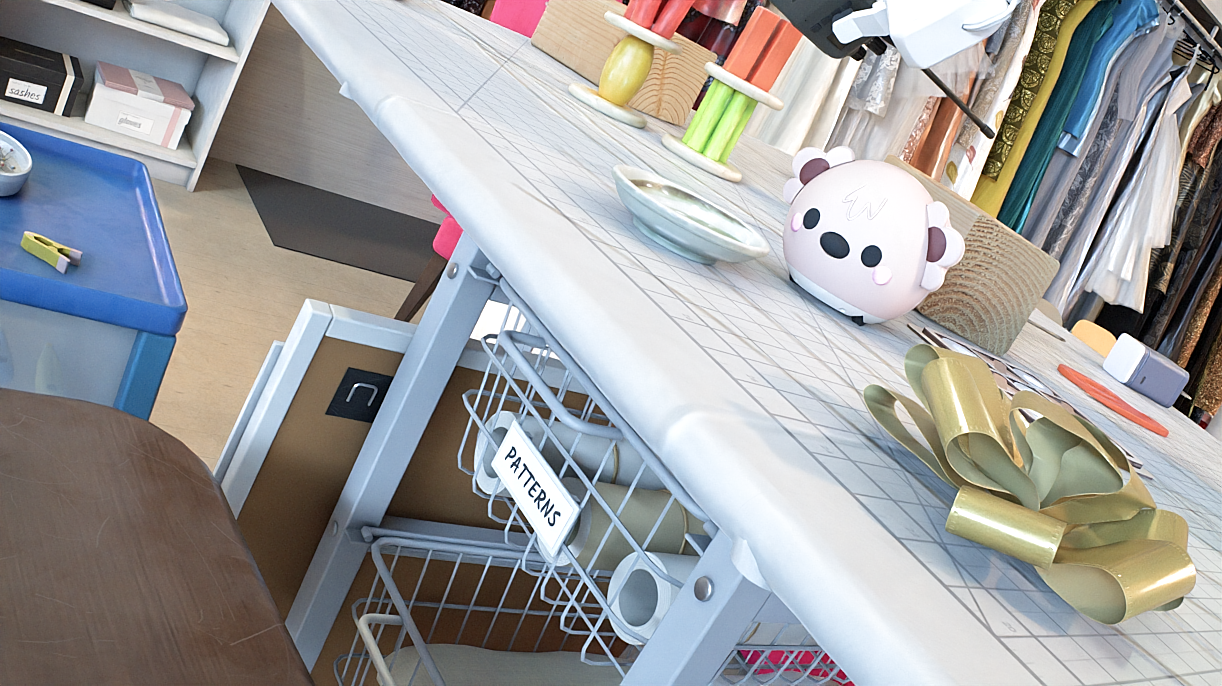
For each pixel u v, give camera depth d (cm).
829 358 54.1
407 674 72.0
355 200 367.5
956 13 67.7
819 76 371.3
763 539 32.9
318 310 67.0
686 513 65.5
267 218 311.6
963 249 61.3
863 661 29.1
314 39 72.8
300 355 68.1
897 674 28.2
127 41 303.7
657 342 42.4
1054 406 41.3
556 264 45.7
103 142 281.9
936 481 43.7
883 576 32.0
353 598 84.0
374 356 70.8
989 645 30.9
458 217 51.6
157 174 297.2
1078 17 424.9
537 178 59.1
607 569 63.7
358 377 71.1
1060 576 37.9
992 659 30.1
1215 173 542.0
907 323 75.6
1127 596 33.8
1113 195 497.5
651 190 63.4
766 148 152.6
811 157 65.6
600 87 100.7
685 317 47.7
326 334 68.0
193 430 195.8
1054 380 88.1
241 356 230.9
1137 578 34.3
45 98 274.2
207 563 52.2
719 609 45.6
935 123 407.5
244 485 72.4
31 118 268.1
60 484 51.2
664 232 57.0
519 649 97.2
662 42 96.7
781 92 383.8
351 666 89.0
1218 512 72.5
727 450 35.7
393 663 67.6
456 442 78.5
